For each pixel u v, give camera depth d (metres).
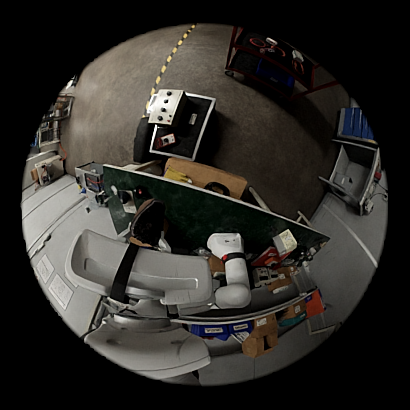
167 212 0.512
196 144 0.780
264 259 0.679
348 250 0.416
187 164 0.692
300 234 0.569
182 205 0.485
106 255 0.074
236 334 0.268
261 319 0.350
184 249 0.624
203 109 0.610
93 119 0.648
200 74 0.525
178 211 0.504
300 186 1.146
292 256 0.744
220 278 0.577
